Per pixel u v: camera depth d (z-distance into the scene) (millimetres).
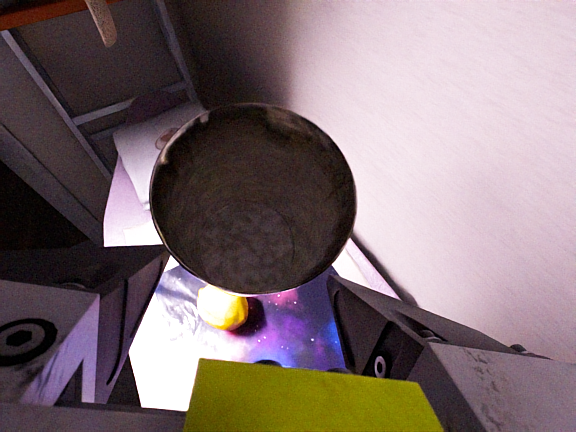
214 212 187
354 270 420
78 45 896
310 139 125
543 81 195
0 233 1575
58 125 1018
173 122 615
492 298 317
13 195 1729
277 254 187
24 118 955
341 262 428
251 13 525
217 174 153
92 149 973
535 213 237
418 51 266
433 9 238
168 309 400
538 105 203
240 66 694
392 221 420
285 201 179
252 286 178
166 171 110
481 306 337
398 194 382
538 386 61
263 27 508
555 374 66
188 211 148
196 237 173
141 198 499
